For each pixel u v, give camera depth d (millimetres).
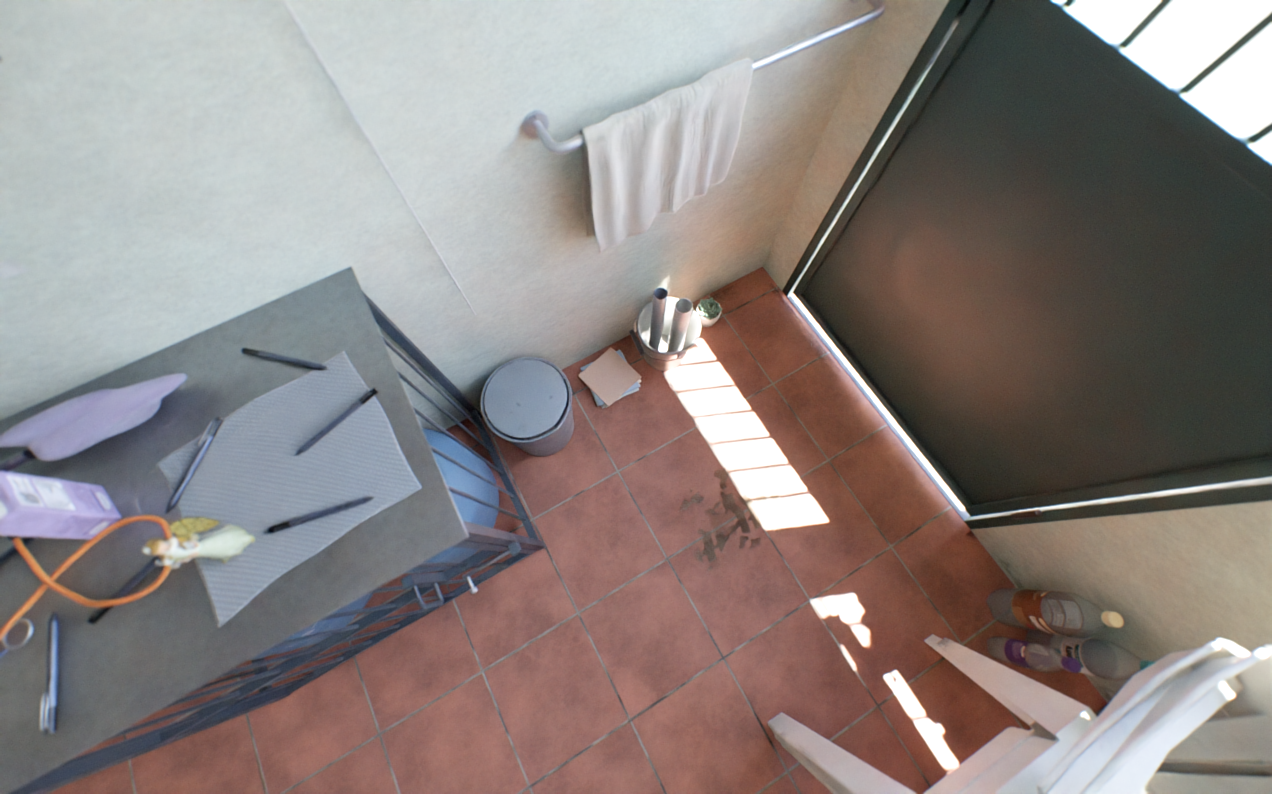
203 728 1019
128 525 659
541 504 1452
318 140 612
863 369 1518
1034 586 1295
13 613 622
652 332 1441
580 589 1369
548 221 958
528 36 635
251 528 655
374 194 715
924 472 1474
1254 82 1550
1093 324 872
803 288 1580
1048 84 765
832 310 1520
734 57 844
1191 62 1648
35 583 634
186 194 587
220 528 655
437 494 669
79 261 589
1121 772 641
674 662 1304
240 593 626
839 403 1554
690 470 1484
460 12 571
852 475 1473
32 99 453
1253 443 751
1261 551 798
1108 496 989
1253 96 1565
